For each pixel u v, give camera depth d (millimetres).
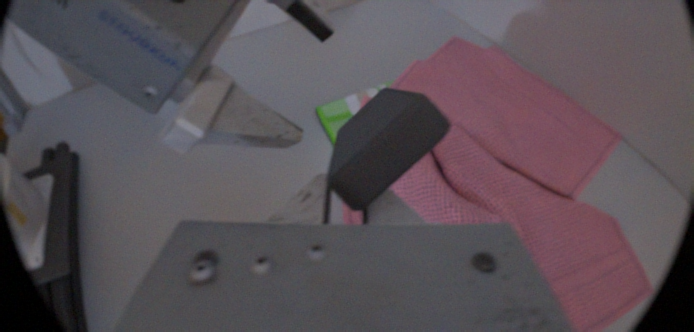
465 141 407
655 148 413
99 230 357
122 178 411
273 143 136
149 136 463
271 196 397
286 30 662
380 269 79
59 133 465
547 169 414
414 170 368
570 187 399
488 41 637
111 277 320
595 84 474
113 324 285
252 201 392
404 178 371
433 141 117
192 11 101
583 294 306
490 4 606
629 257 328
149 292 70
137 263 333
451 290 73
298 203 131
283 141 136
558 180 403
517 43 584
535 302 68
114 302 301
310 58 595
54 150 400
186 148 112
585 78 486
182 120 100
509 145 407
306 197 135
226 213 380
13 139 453
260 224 93
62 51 104
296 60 591
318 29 192
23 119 486
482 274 77
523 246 85
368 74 563
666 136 391
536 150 435
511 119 482
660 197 383
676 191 387
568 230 356
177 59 99
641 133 428
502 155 405
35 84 486
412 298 71
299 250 85
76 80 528
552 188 380
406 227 93
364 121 174
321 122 483
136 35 93
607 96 462
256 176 417
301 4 182
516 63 582
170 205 385
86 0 84
